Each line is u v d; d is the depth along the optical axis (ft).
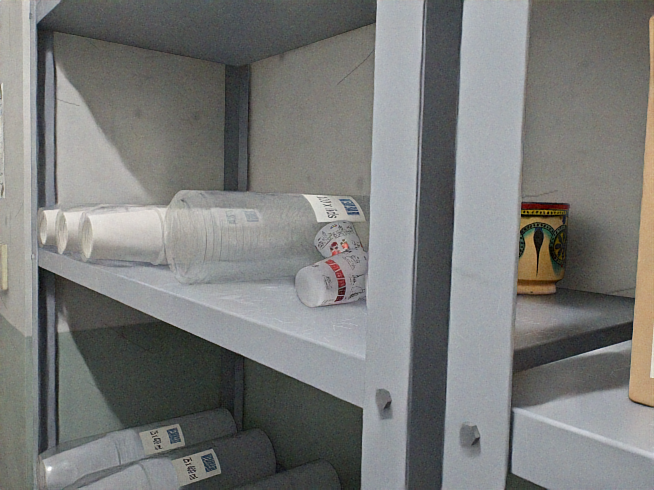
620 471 0.694
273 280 2.030
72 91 3.185
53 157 3.110
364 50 2.891
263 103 3.629
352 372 1.075
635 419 0.776
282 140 3.473
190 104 3.625
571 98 2.053
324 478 2.868
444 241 0.967
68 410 3.294
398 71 0.948
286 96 3.431
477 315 0.836
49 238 2.739
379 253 0.993
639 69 1.872
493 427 0.819
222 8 2.618
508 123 0.789
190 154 3.649
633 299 1.824
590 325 1.396
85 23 2.904
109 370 3.425
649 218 0.816
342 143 3.039
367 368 1.023
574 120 2.046
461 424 0.849
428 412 0.973
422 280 0.939
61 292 3.225
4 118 3.450
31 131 3.020
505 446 0.805
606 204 1.965
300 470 2.871
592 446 0.720
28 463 3.181
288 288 1.854
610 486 0.704
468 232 0.845
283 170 3.472
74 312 3.276
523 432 0.796
